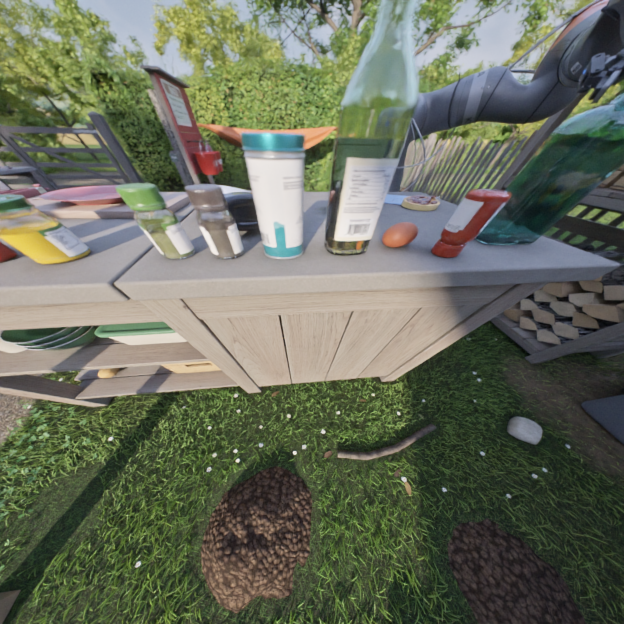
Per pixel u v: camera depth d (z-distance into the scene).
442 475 0.690
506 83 0.568
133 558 0.539
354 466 0.705
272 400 0.871
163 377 0.792
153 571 0.527
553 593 0.499
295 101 3.120
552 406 0.870
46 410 0.819
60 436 0.739
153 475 0.672
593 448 0.756
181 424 0.798
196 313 0.340
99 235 0.334
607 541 0.581
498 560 0.532
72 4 4.522
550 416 0.847
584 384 0.963
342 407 0.860
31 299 0.235
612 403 0.767
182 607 0.488
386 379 0.920
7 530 0.577
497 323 1.203
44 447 0.732
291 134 0.167
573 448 0.759
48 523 0.589
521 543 0.564
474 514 0.619
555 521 0.610
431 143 2.332
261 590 0.489
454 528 0.596
